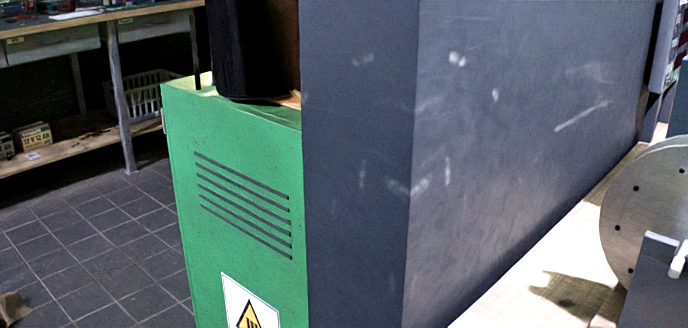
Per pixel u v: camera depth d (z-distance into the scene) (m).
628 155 1.050
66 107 3.086
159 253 2.119
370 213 0.526
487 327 0.595
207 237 0.963
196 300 1.090
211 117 0.829
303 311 0.815
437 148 0.496
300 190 0.727
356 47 0.474
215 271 0.983
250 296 0.918
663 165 0.526
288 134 0.708
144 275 1.977
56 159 2.514
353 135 0.510
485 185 0.598
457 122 0.510
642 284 0.522
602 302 0.628
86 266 2.020
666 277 0.502
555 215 0.836
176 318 1.758
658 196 0.530
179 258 2.087
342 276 0.588
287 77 0.777
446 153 0.511
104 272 1.987
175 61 3.559
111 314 1.764
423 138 0.473
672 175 0.519
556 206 0.826
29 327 1.682
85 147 2.628
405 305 0.538
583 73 0.754
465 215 0.581
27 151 2.575
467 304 0.662
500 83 0.557
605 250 0.602
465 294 0.647
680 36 1.057
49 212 2.410
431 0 0.425
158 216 2.391
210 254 0.976
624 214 0.568
